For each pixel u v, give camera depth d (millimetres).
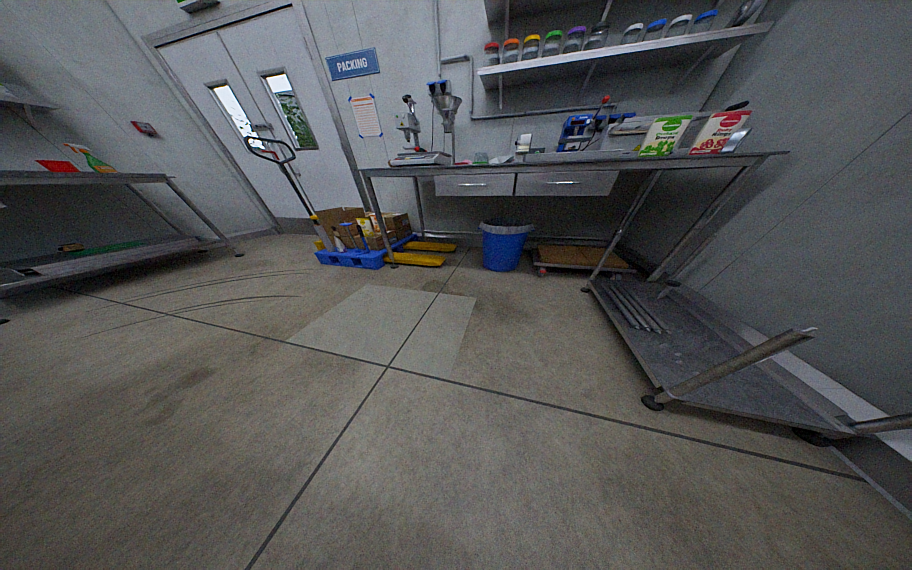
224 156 2142
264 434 557
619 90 1145
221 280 1460
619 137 1111
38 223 1382
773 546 373
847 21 632
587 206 1591
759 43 877
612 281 1122
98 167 1445
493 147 1482
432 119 1395
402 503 433
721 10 910
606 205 1553
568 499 433
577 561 363
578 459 494
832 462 479
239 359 798
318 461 501
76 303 1211
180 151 1905
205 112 1861
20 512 432
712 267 912
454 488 452
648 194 1438
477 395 645
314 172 2000
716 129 788
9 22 1218
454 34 1159
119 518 422
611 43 1045
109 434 565
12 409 635
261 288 1336
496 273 1471
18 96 1269
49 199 1402
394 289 1285
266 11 1286
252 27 1364
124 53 1571
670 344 697
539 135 1369
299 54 1399
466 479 465
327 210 1628
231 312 1092
